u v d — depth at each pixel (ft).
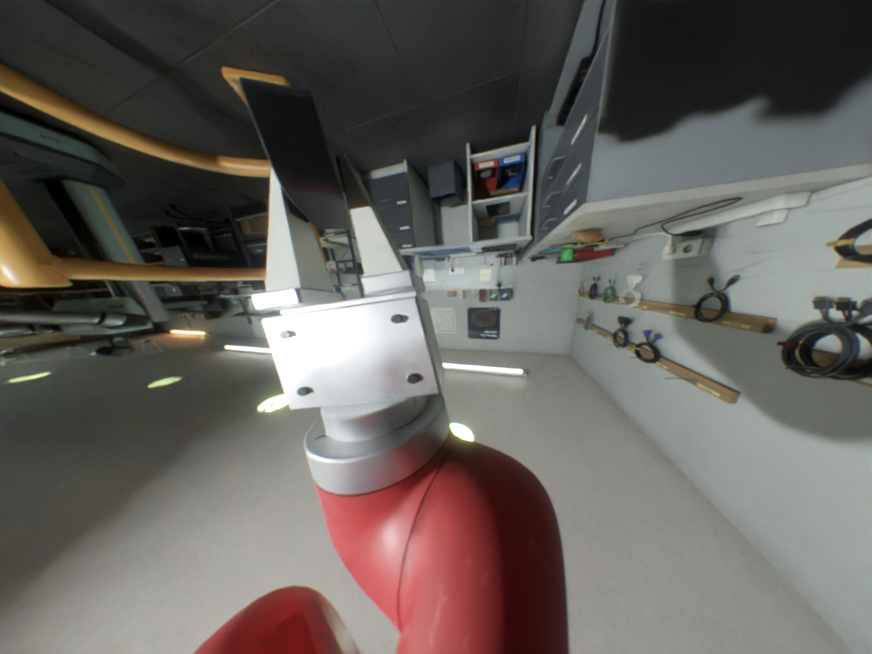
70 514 2.335
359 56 2.280
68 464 3.047
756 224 1.655
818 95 1.188
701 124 1.349
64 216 3.482
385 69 2.431
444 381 5.031
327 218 0.341
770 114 1.258
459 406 3.997
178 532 2.107
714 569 1.665
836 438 1.362
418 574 0.195
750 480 1.820
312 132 0.232
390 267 0.303
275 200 0.321
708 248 2.160
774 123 1.265
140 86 2.490
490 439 3.134
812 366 1.363
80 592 1.709
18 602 1.669
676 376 2.573
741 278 1.895
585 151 1.719
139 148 2.270
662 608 1.485
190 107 2.802
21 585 1.769
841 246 1.236
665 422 2.736
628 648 1.333
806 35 1.136
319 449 0.270
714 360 2.126
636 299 3.039
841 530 1.340
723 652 1.303
